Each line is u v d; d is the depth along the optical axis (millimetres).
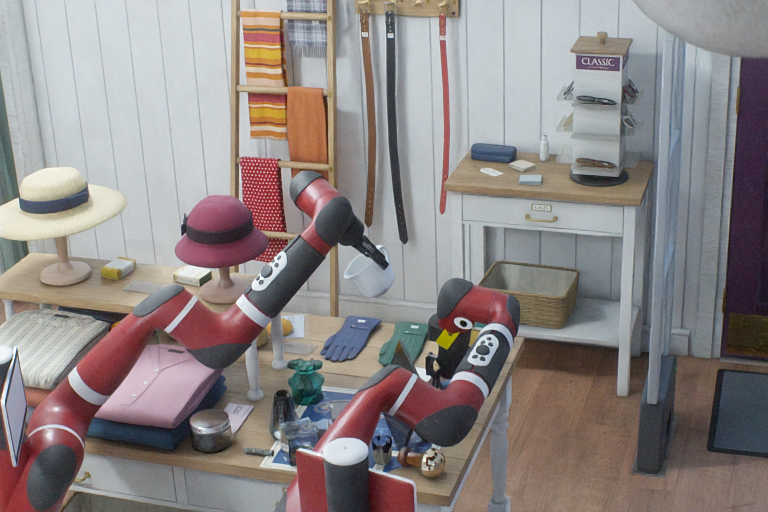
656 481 4411
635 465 4497
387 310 5510
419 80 5071
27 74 5541
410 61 5050
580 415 4817
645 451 4436
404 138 5188
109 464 3347
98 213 3471
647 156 4922
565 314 4970
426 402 2870
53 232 3384
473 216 4814
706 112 4787
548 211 4715
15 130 5515
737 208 4898
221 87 5337
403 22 4995
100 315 3711
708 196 4893
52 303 3503
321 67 5170
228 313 3023
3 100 5601
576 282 5065
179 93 5405
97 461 3356
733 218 4918
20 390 2933
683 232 5000
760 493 4318
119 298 3469
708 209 4913
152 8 5285
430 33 4986
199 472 3268
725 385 4957
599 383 5022
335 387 3505
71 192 3457
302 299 5613
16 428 2831
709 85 4743
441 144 5152
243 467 3177
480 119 5061
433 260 5368
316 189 3061
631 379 5039
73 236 5858
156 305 2981
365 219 5314
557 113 4959
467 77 5012
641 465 4460
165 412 3221
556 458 4565
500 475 3841
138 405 3251
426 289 5432
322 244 3007
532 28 4855
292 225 5499
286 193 5446
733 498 4300
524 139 5041
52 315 3550
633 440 4648
